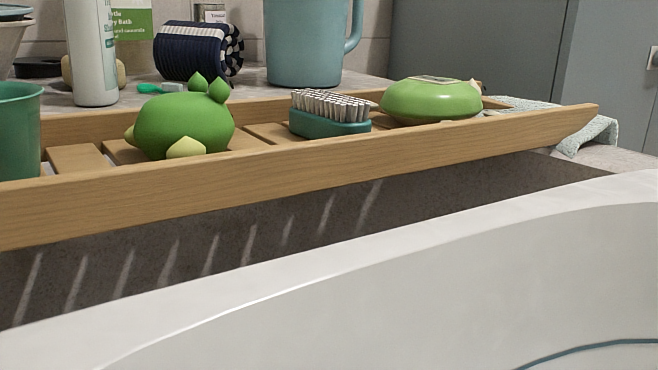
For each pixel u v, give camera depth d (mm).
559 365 347
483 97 625
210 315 202
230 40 684
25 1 739
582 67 811
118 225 290
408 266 260
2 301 420
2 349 176
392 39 1105
